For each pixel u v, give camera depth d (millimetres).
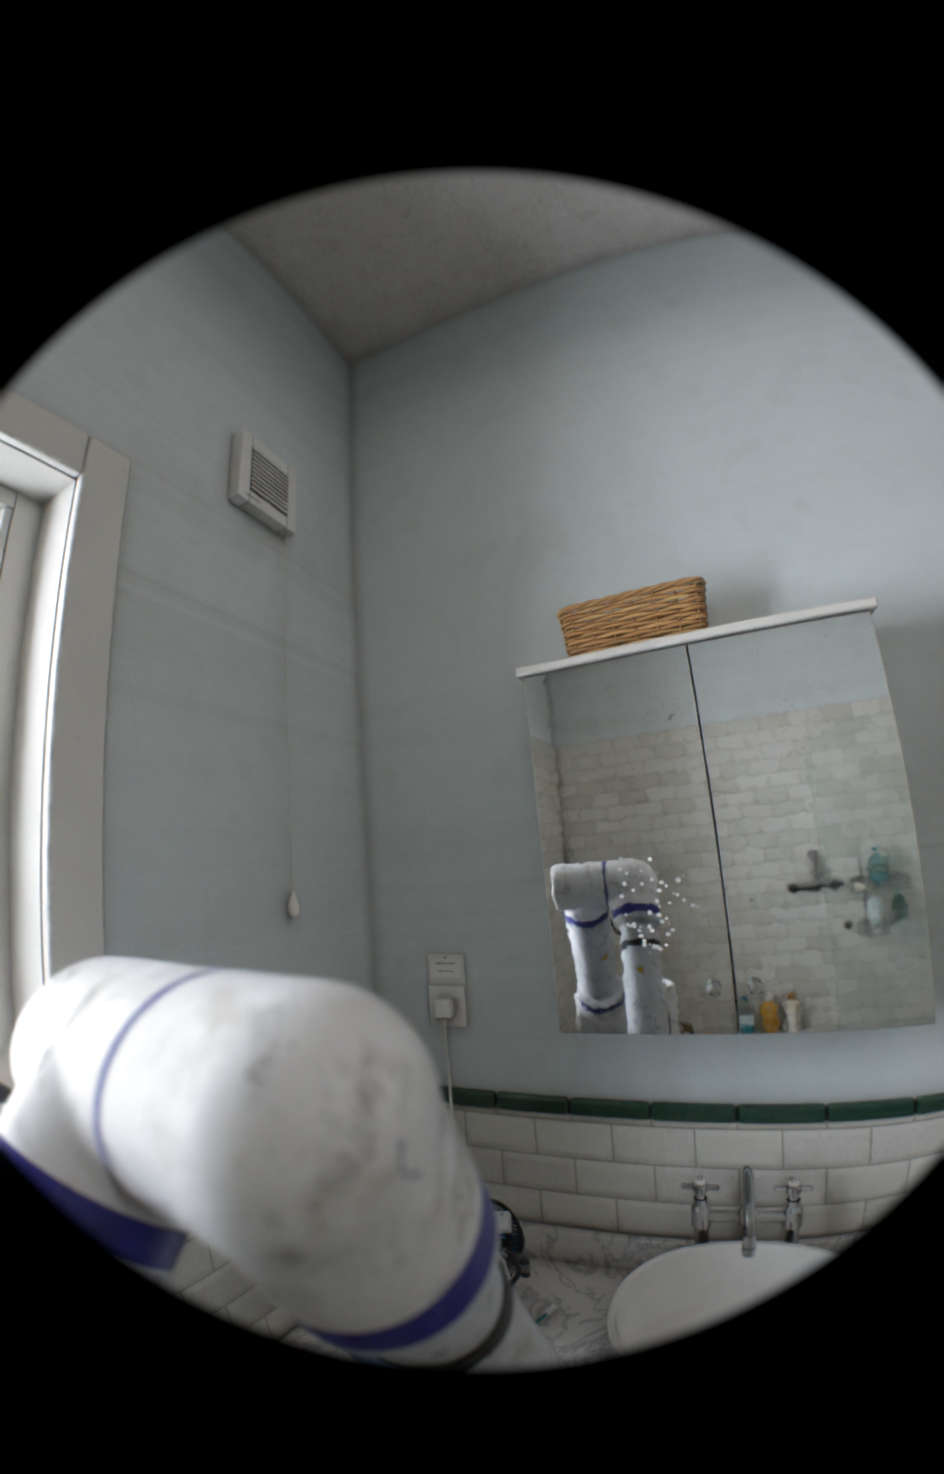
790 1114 803
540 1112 979
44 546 668
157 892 717
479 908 1084
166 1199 186
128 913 671
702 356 1024
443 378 1285
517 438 1177
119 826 678
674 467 1026
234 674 910
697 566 989
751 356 982
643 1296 690
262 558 1011
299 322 1208
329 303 1225
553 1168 953
